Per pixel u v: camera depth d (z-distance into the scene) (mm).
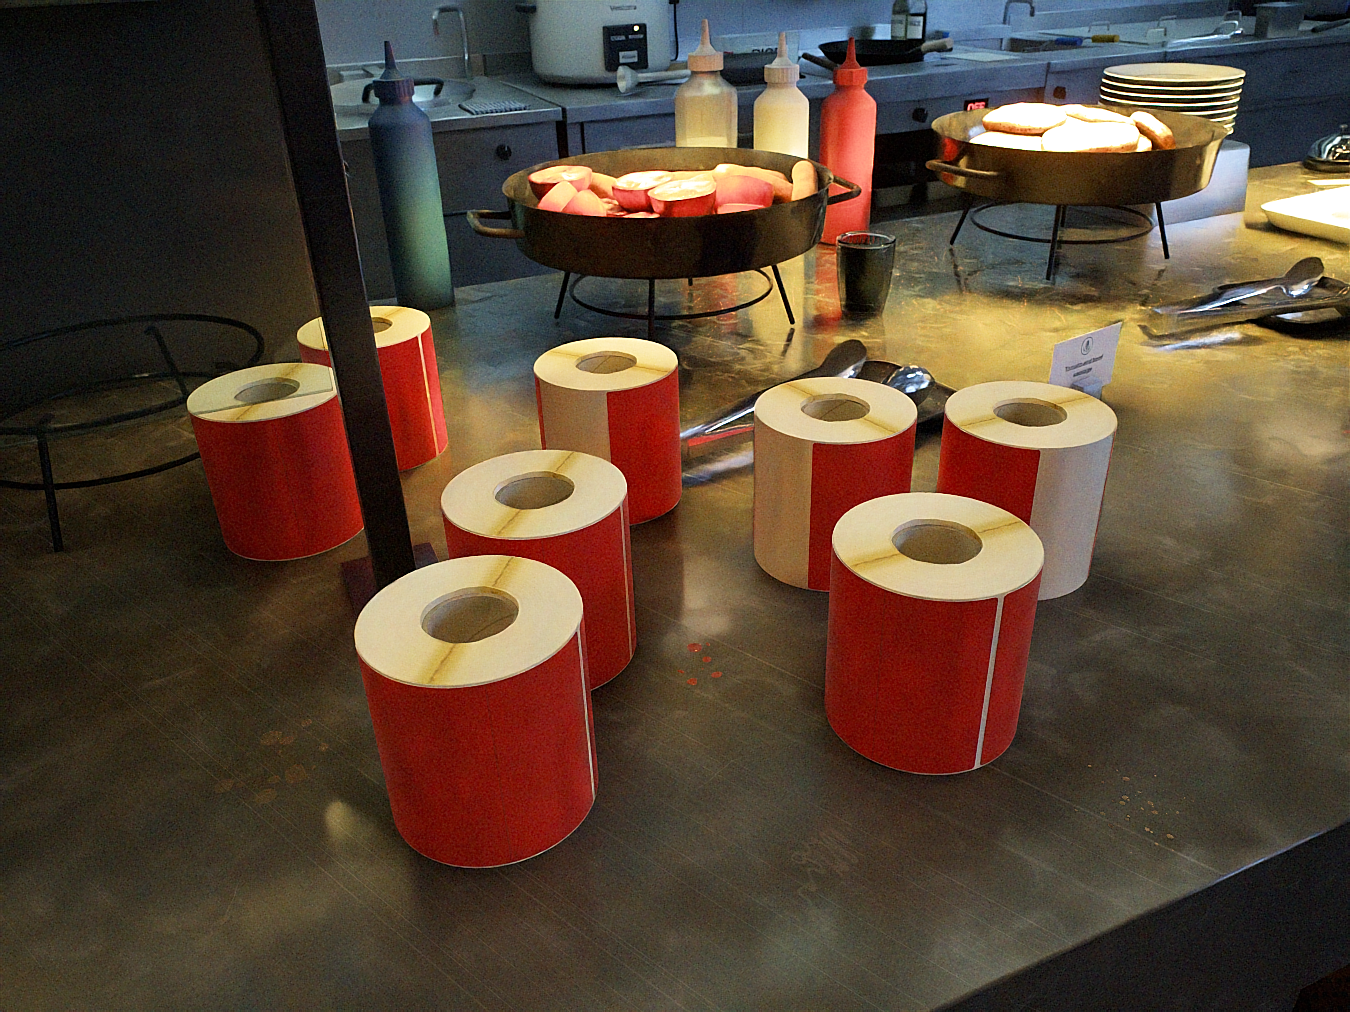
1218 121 1367
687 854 475
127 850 487
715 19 3474
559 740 459
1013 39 3761
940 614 468
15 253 910
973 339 1041
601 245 922
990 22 3837
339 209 556
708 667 594
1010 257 1285
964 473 626
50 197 903
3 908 460
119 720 569
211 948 438
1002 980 415
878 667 496
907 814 492
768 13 3538
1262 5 3448
